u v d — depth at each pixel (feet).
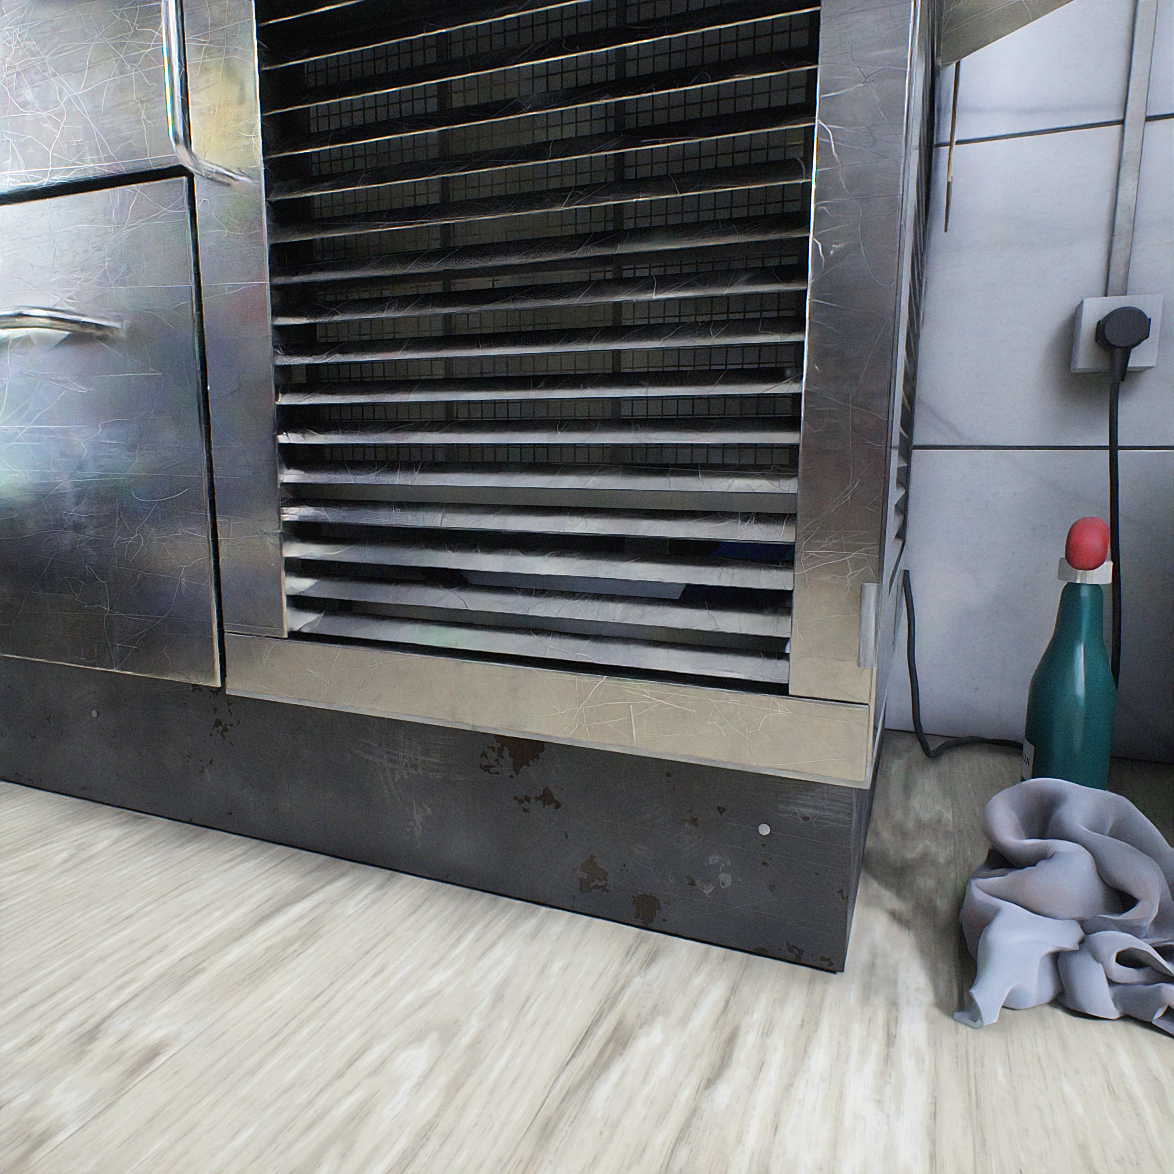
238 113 1.613
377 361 1.765
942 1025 1.468
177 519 1.831
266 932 1.739
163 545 1.859
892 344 1.233
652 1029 1.452
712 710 1.422
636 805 1.715
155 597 1.892
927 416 2.861
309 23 1.802
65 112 1.782
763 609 1.403
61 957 1.648
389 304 1.583
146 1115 1.256
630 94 1.337
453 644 1.620
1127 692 2.752
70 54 1.753
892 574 1.966
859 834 1.805
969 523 2.860
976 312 2.759
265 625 1.778
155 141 1.701
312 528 2.089
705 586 1.873
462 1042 1.417
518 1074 1.344
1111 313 2.442
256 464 1.723
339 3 1.510
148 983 1.569
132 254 1.769
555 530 1.498
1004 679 2.889
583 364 1.590
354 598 1.693
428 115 1.504
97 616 1.975
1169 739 2.726
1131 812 1.674
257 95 1.592
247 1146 1.201
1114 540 2.498
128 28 1.685
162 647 1.907
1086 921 1.556
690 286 1.355
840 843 1.563
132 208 1.750
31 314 1.728
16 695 2.435
